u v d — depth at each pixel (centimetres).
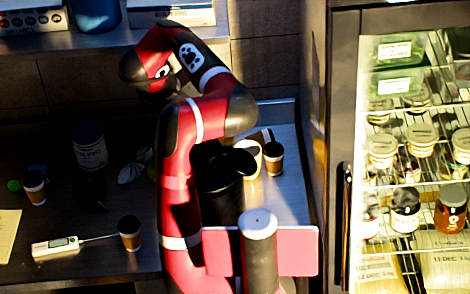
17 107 289.2
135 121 292.9
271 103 290.8
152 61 232.1
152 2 242.0
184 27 228.5
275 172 278.4
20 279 257.0
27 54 241.8
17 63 277.3
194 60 215.9
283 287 210.4
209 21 244.1
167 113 196.6
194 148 247.5
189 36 223.4
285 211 269.2
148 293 265.0
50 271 258.4
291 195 273.8
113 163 289.3
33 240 267.5
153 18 243.6
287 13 269.9
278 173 279.6
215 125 198.6
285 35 275.4
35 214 275.2
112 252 262.0
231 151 245.9
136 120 292.6
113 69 280.8
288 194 274.2
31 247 263.3
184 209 202.9
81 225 270.6
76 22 246.5
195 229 206.6
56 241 263.8
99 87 285.4
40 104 288.9
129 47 242.0
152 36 231.3
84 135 279.5
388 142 243.2
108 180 283.8
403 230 261.3
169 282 211.5
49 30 247.5
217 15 248.7
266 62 282.2
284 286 210.7
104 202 276.9
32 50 242.2
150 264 257.7
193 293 210.2
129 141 296.5
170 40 226.9
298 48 279.1
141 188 280.3
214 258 200.4
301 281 267.7
